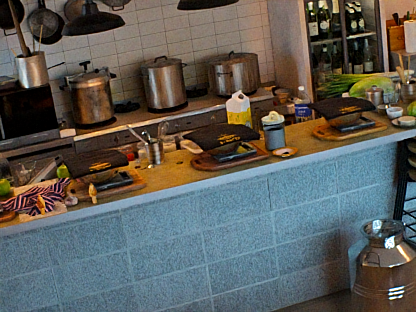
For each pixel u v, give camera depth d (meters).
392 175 4.232
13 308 3.763
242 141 3.937
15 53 5.004
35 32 5.408
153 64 5.434
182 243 3.949
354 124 3.864
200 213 3.932
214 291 4.088
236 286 4.122
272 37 6.036
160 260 3.938
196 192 3.893
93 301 3.887
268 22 6.045
